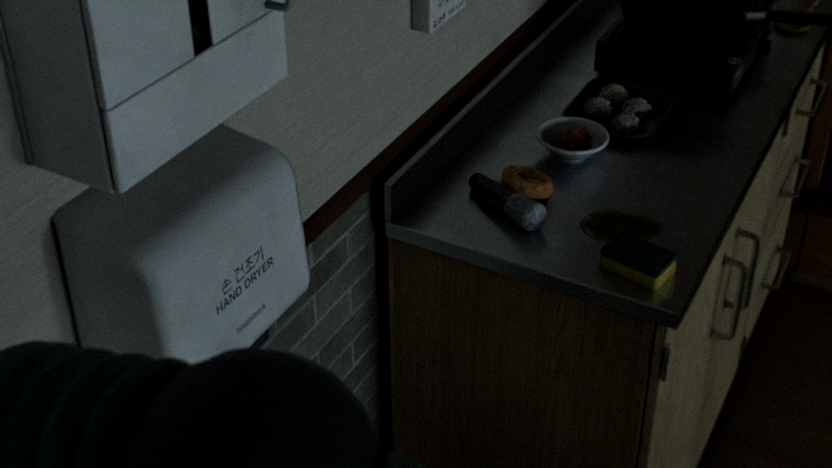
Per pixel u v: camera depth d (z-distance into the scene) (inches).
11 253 40.35
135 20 35.96
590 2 89.84
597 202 66.80
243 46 41.82
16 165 39.49
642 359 60.39
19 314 41.51
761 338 105.03
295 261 47.92
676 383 65.96
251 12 41.74
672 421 68.38
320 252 62.06
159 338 41.19
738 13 81.25
